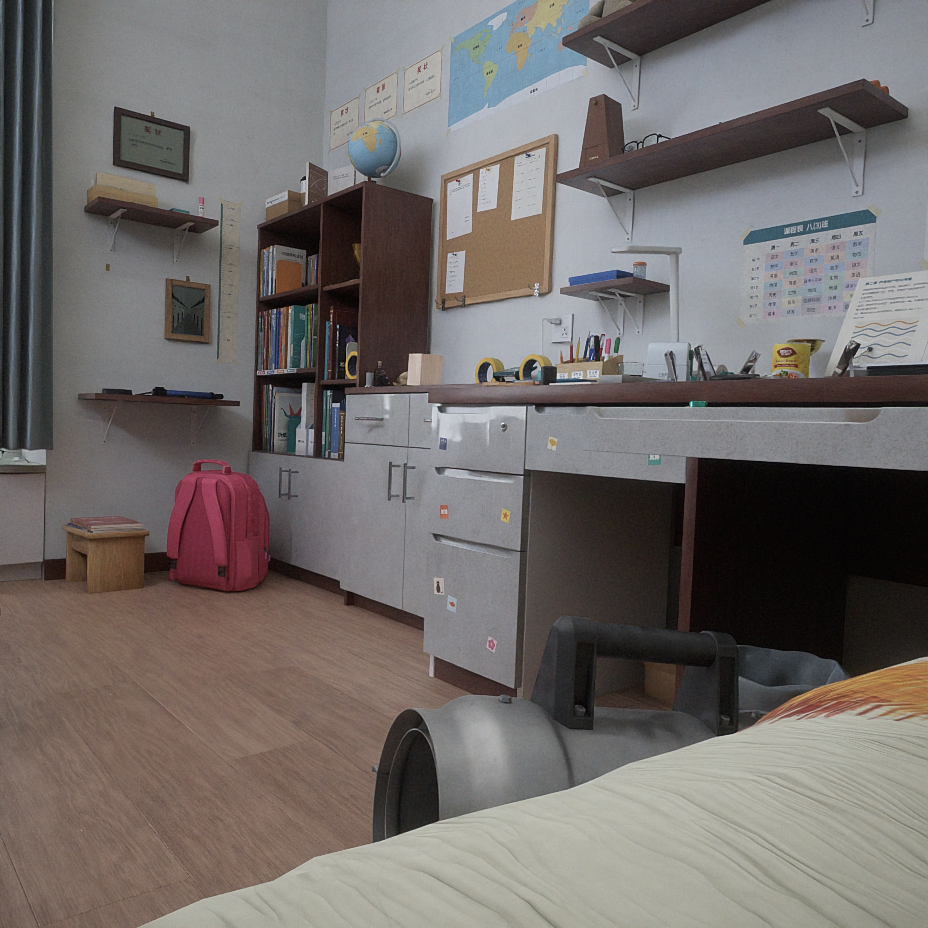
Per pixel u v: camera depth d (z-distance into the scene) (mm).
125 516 3271
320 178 3303
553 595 1854
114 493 3239
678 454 1090
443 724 758
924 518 1649
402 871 161
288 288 3462
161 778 1430
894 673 346
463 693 1956
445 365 2997
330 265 3113
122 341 3224
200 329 3409
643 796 193
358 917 144
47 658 2105
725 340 2069
